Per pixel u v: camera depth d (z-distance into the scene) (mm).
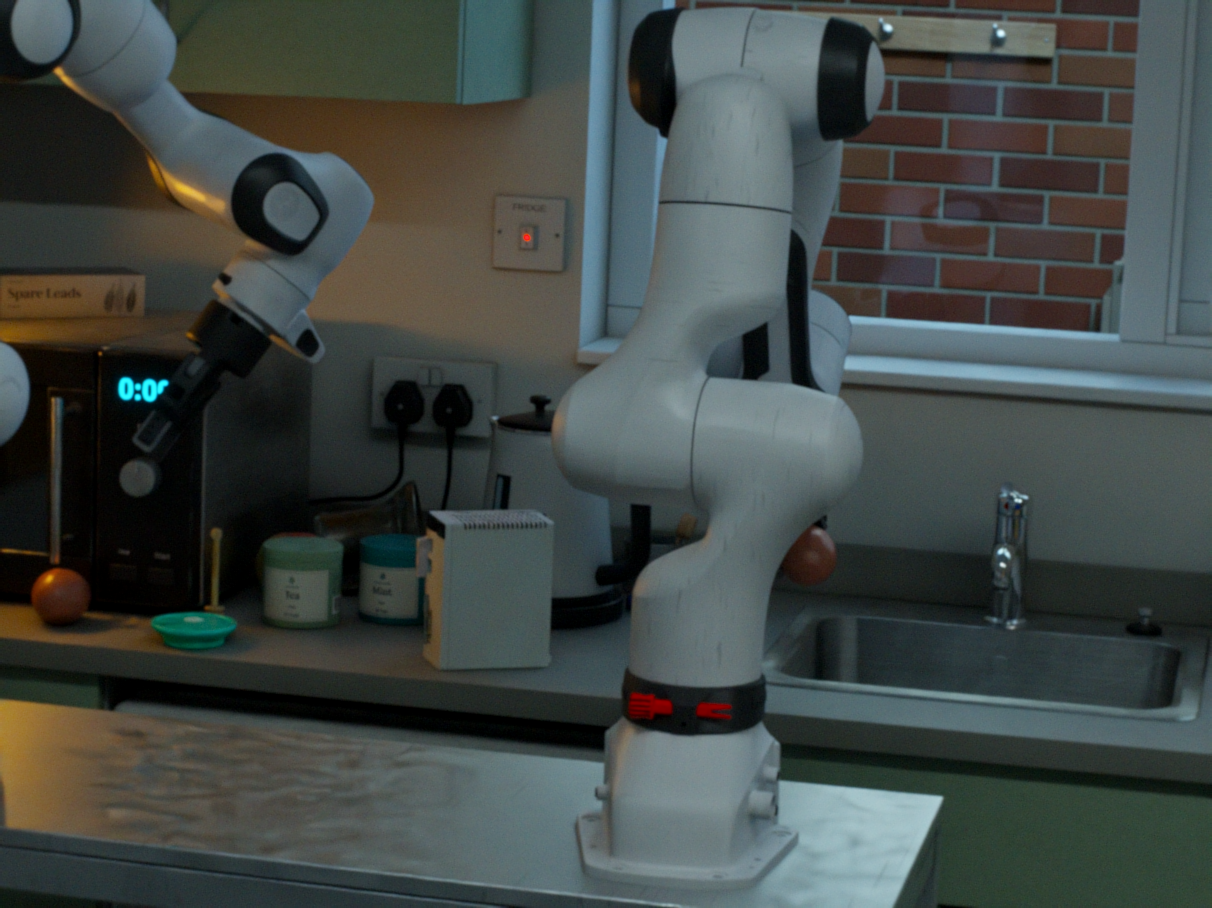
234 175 2807
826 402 2351
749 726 2387
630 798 2333
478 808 2501
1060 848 2817
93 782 2526
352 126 3478
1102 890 2814
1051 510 3355
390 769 2612
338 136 3484
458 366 3454
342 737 2714
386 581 3144
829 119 2424
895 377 3356
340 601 3146
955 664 3265
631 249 3556
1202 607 3315
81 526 3132
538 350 3467
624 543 3367
